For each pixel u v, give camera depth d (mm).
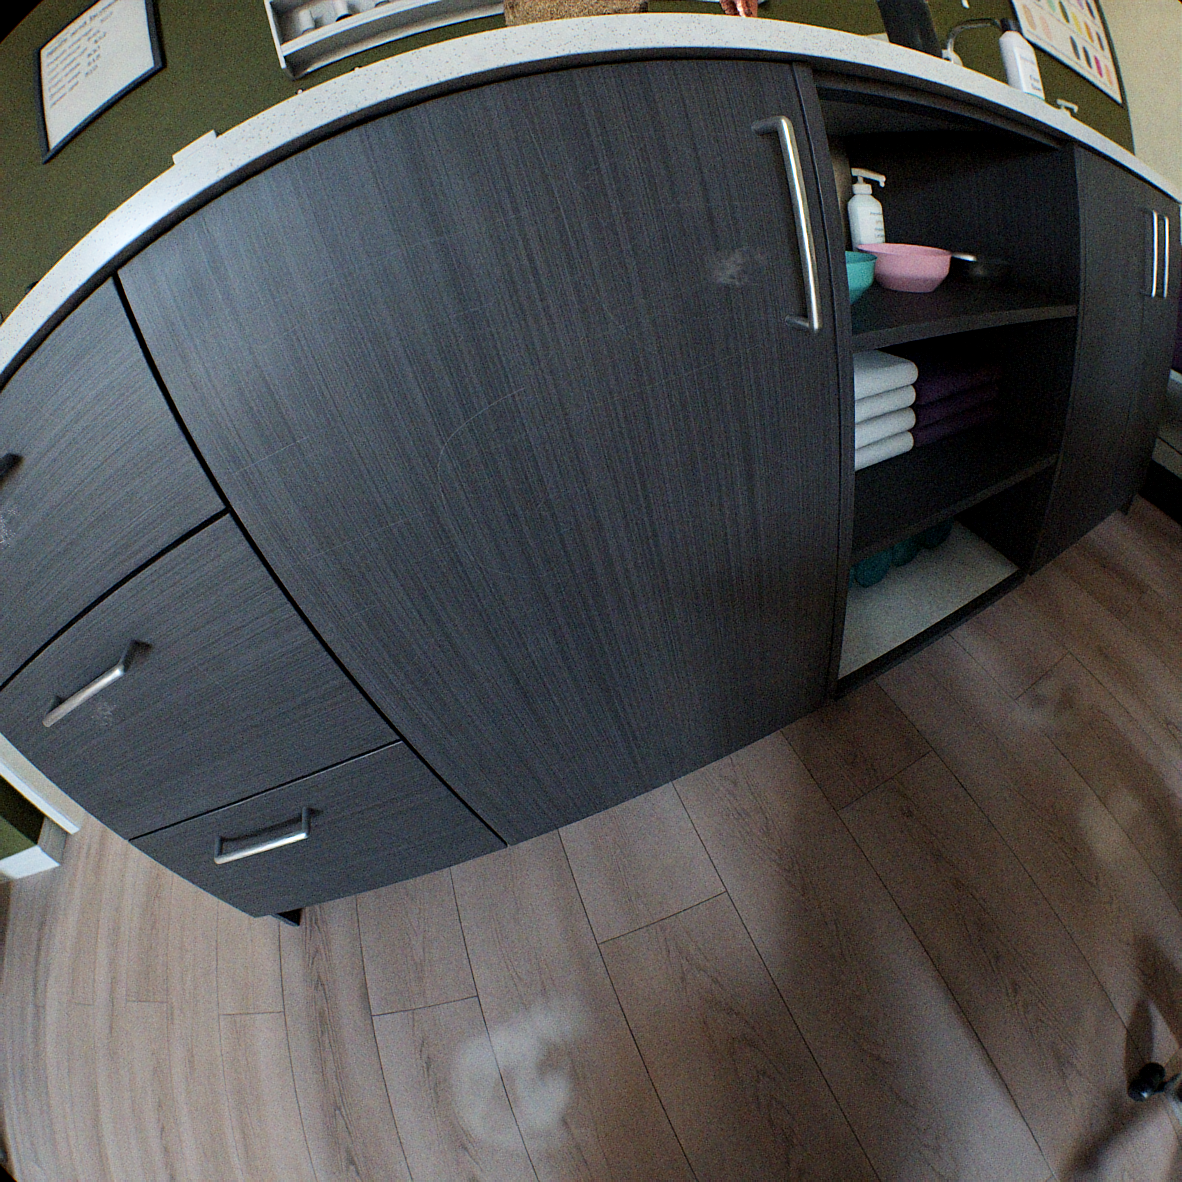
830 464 455
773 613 551
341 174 204
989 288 493
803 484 459
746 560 492
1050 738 640
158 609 315
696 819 746
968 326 408
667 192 273
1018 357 585
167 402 240
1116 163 278
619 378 348
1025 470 582
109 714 340
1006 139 357
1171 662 610
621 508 414
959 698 758
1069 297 434
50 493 221
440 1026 561
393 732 475
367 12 295
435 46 157
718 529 458
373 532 355
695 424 389
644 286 312
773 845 683
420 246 252
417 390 308
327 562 354
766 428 411
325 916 719
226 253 204
